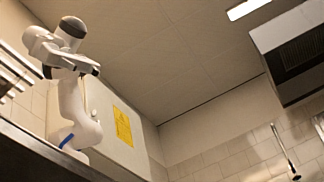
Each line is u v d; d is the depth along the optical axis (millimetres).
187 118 3844
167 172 3577
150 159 3326
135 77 3299
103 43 2901
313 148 2913
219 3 2821
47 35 939
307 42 3055
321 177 2731
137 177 2104
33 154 807
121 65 3141
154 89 3485
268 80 3568
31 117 1933
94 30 2777
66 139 1352
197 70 3401
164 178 3417
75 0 2525
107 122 2054
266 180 2983
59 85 1470
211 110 3737
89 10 2620
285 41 2566
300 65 3295
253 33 2785
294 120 3164
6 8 2201
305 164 2873
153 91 3510
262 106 3434
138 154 2246
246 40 3212
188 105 3809
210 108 3758
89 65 942
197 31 3011
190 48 3152
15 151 783
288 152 3021
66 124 1916
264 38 2695
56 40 927
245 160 3203
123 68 3175
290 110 3252
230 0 2818
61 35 1032
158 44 3038
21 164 831
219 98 3771
